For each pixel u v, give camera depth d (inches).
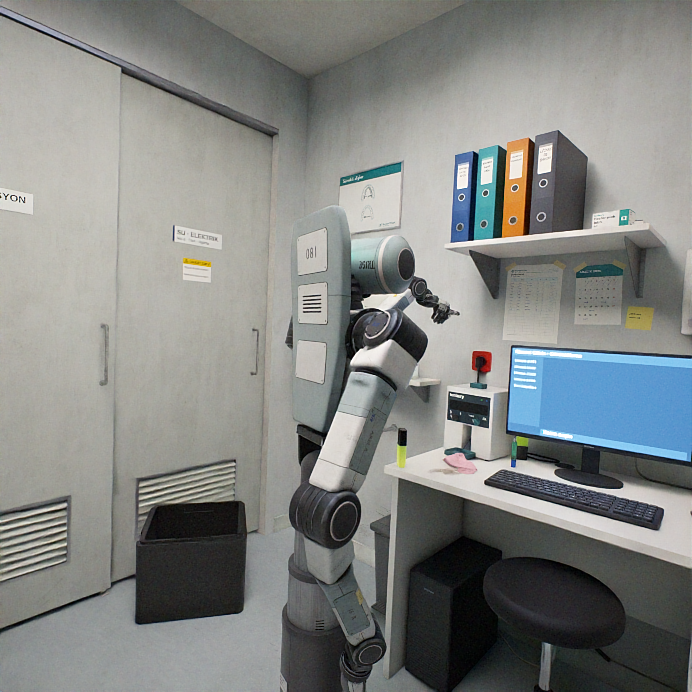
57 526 71.87
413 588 61.65
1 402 65.02
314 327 39.82
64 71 68.13
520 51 70.50
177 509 84.50
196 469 90.86
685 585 54.50
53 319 69.12
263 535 101.59
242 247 94.76
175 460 86.76
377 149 89.52
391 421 87.53
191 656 64.11
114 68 73.17
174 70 79.97
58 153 68.23
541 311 68.50
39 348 68.01
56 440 70.44
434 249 80.96
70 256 70.26
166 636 67.93
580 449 64.99
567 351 58.90
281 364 102.00
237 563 73.20
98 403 74.59
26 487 67.91
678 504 50.59
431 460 63.49
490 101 73.81
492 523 70.77
